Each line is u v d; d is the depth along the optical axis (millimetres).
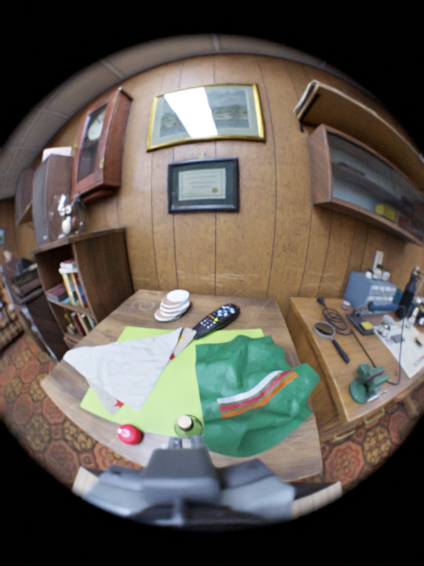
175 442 68
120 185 499
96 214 588
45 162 231
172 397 224
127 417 166
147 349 335
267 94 237
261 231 520
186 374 279
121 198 541
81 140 301
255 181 447
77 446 249
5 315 569
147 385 241
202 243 577
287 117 285
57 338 616
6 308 708
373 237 399
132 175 491
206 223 543
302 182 408
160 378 263
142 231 594
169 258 625
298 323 491
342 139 203
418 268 310
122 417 163
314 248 501
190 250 596
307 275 551
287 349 334
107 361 277
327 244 481
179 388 245
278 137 345
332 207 384
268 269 574
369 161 226
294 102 229
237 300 587
